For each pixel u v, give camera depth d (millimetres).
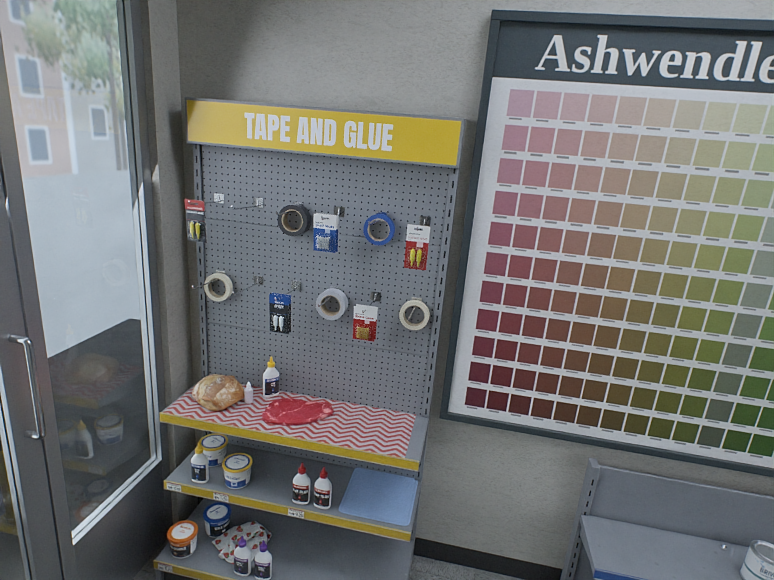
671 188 1617
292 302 1972
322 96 1776
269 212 1883
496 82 1627
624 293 1739
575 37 1548
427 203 1758
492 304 1842
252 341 2059
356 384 2022
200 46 1809
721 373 1753
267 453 2182
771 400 1746
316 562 2025
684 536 1863
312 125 1708
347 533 2183
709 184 1592
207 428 1850
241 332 2057
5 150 1256
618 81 1560
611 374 1830
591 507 1923
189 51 1822
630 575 1671
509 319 1845
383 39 1684
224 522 2098
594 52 1550
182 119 1901
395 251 1831
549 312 1809
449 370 1934
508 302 1828
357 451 1750
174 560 1982
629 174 1629
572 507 2051
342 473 2095
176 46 1815
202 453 1950
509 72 1611
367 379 2006
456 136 1628
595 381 1849
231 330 2064
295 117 1712
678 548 1804
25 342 1332
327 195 1820
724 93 1515
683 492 1832
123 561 1965
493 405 1957
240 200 1892
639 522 1901
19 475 1434
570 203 1689
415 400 1990
